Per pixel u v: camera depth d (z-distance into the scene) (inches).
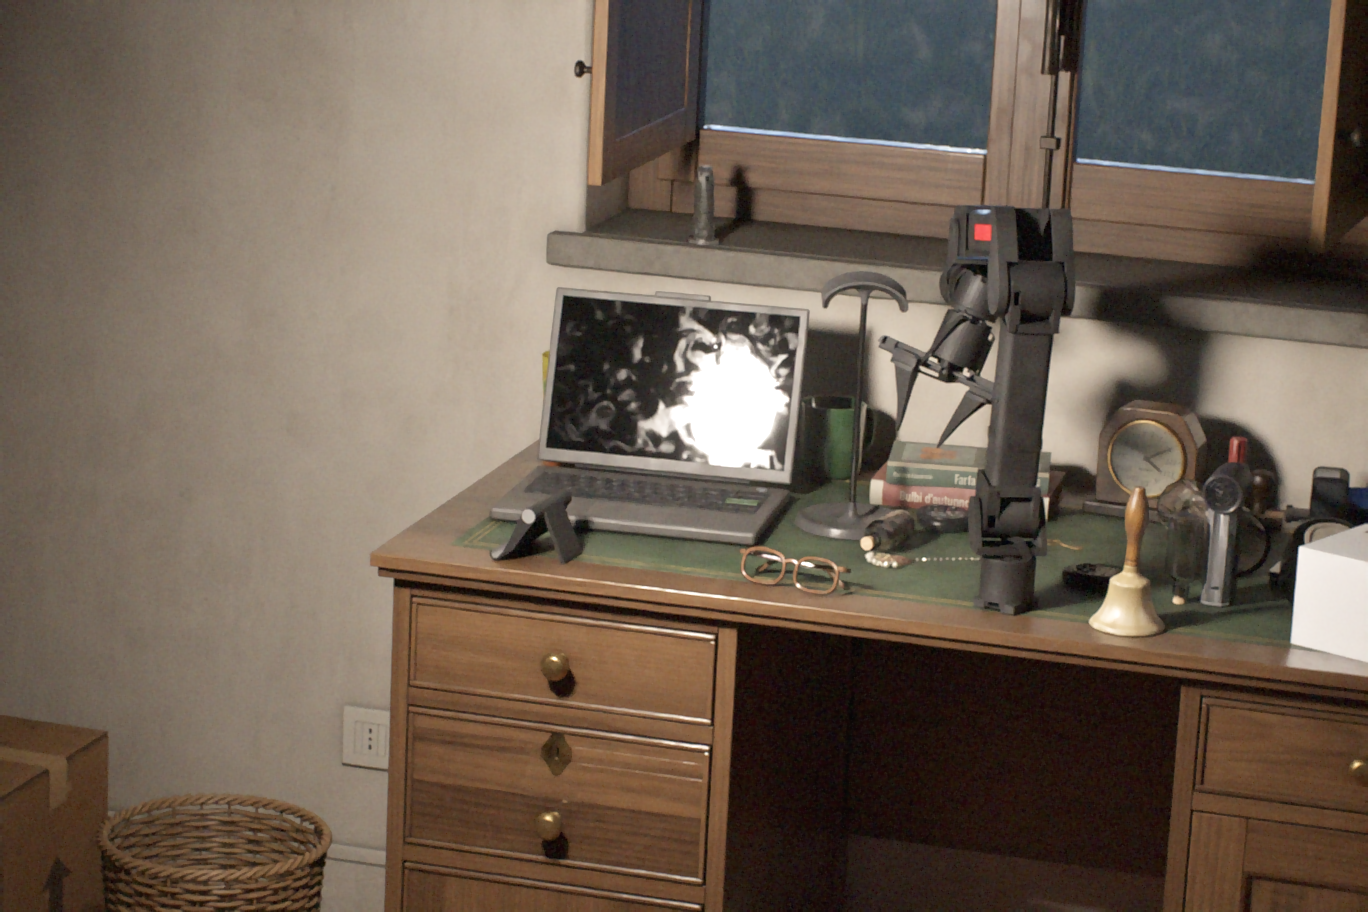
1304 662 154.95
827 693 181.99
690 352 177.78
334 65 189.11
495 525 169.96
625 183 194.00
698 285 186.46
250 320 193.56
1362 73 170.92
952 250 165.72
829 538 170.63
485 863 167.44
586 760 164.95
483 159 188.06
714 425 177.26
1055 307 156.05
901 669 185.35
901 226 190.87
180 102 191.87
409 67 188.03
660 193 194.00
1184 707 156.88
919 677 185.18
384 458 193.26
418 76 188.01
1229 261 186.65
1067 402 182.63
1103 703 182.88
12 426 198.74
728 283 186.00
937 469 176.05
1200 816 157.77
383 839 198.26
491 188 188.29
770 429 176.76
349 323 192.08
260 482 195.50
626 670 163.45
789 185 190.46
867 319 184.46
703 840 164.16
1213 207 184.76
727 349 177.47
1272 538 174.60
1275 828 157.00
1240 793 156.94
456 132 188.13
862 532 170.48
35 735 194.63
